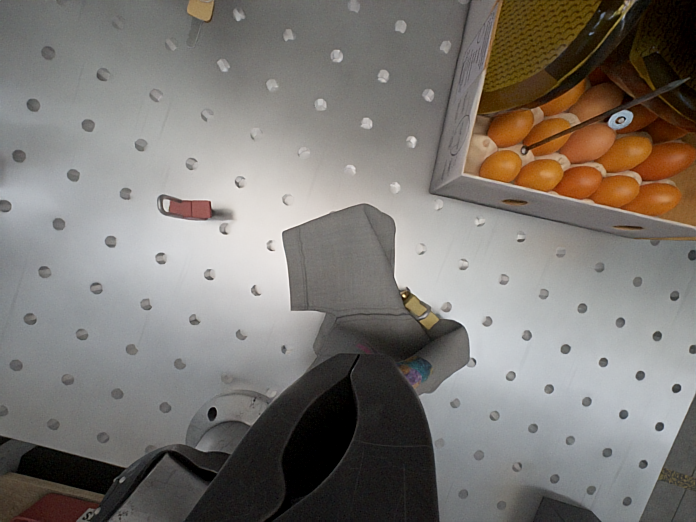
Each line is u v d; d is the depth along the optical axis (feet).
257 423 0.294
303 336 0.902
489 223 0.912
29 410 0.865
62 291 0.843
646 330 0.979
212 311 0.877
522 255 0.928
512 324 0.945
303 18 0.825
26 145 0.805
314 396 0.331
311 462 0.317
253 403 0.867
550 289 0.944
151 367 0.879
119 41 0.799
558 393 0.977
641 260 0.957
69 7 0.784
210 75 0.821
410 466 0.228
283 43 0.827
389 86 0.856
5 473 2.565
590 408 0.990
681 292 0.976
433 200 0.894
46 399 0.866
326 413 0.346
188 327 0.876
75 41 0.792
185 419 0.899
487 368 0.952
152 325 0.868
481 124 0.815
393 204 0.886
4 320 0.839
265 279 0.879
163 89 0.816
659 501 3.762
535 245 0.928
